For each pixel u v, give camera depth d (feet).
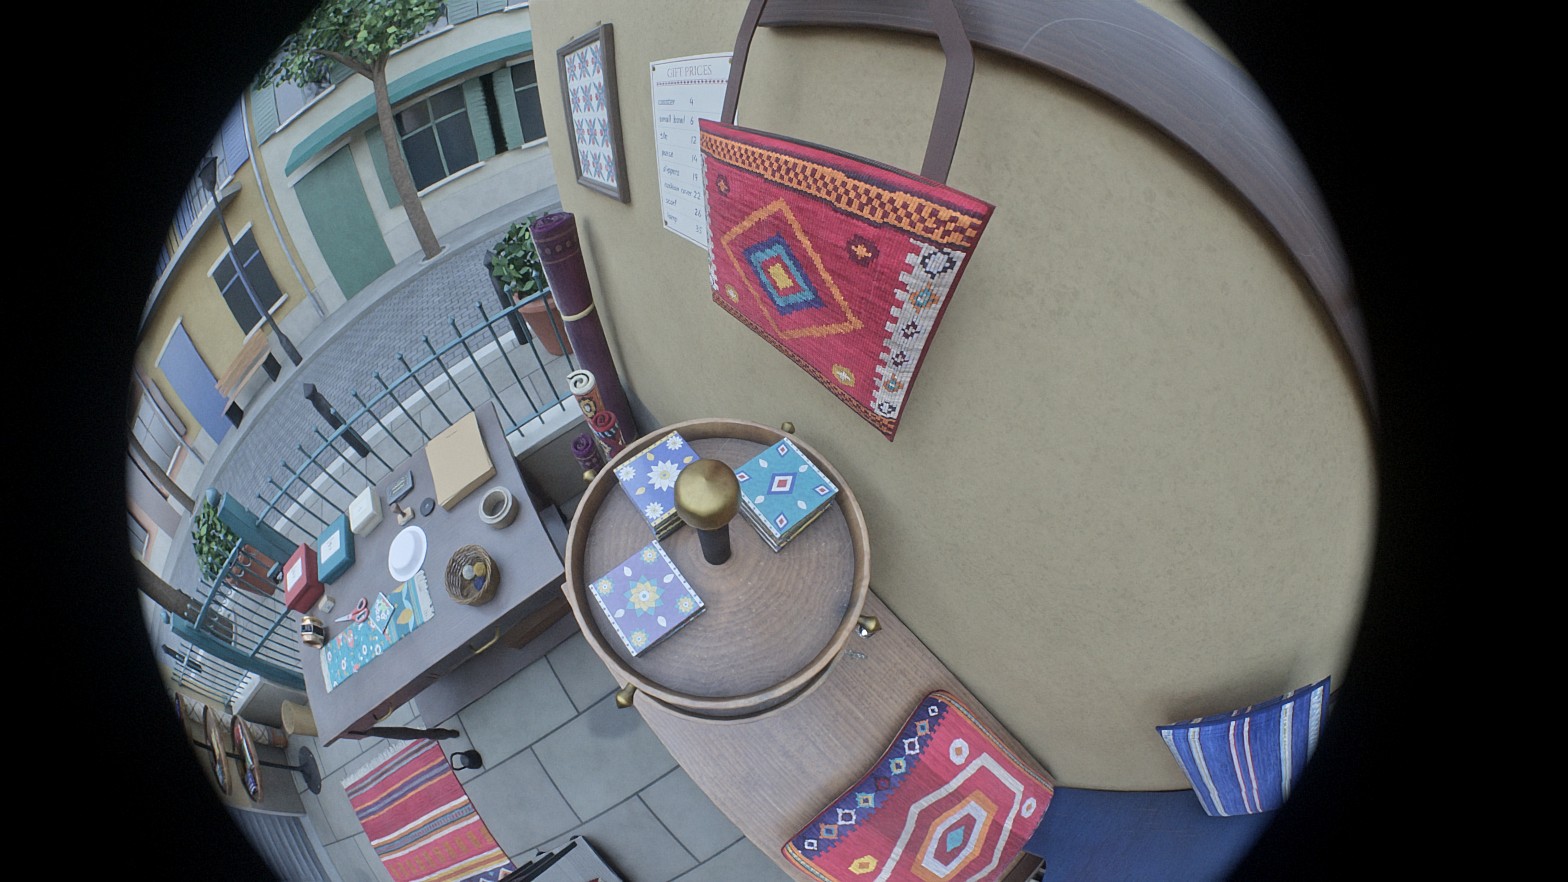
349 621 2.072
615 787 3.554
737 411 2.508
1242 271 0.213
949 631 1.821
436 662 2.104
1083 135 0.372
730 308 1.419
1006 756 1.391
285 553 2.123
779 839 1.451
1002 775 1.308
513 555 2.672
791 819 1.525
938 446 1.278
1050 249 0.613
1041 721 1.428
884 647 2.102
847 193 0.701
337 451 2.497
